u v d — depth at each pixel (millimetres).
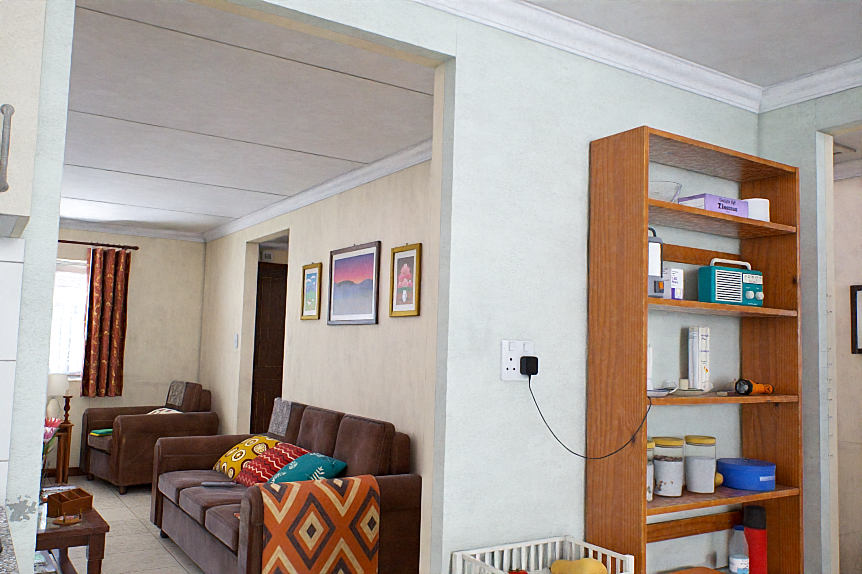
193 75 2893
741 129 2857
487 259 2148
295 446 4239
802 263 2723
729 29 2341
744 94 2821
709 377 2519
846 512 3795
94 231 6738
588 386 2314
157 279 7017
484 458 2104
